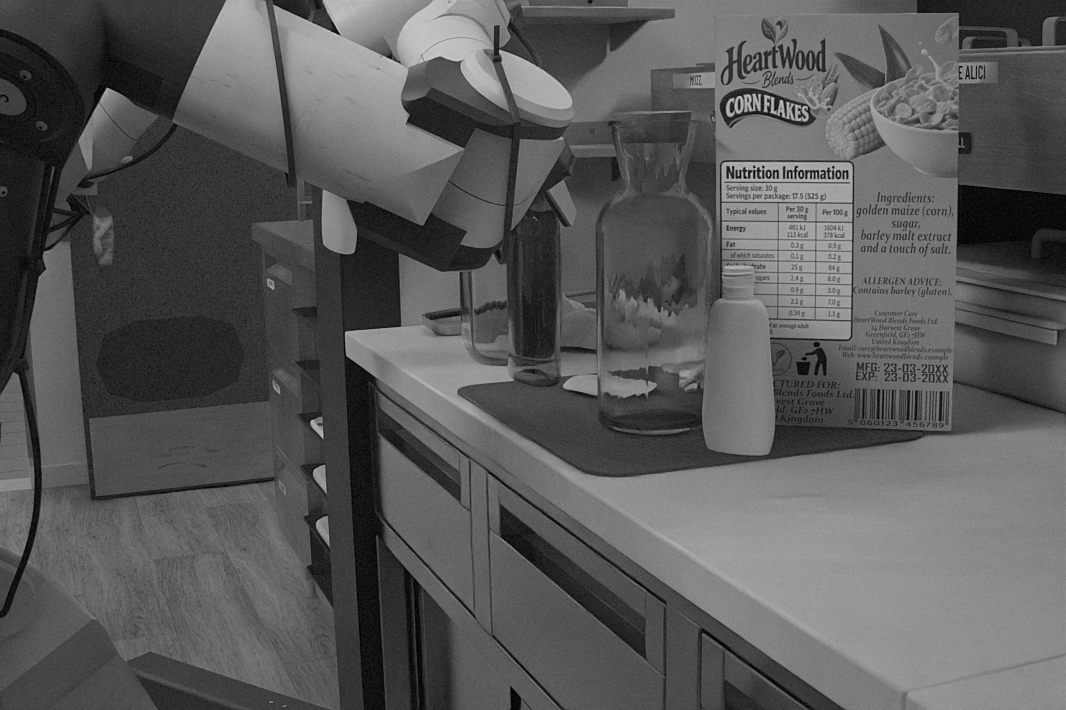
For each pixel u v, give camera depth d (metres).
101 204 4.065
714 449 1.029
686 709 0.878
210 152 4.163
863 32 1.031
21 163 0.906
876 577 0.759
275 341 3.135
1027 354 1.166
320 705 2.739
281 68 0.803
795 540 0.828
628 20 1.609
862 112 1.043
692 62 1.739
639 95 1.722
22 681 0.999
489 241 0.912
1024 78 1.062
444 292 1.678
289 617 3.225
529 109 0.853
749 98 1.063
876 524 0.854
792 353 1.091
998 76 1.091
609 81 1.705
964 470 0.971
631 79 1.715
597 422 1.131
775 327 1.090
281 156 0.832
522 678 1.184
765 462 1.008
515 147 0.851
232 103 0.806
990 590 0.732
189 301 4.213
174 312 4.201
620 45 1.666
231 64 0.798
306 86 0.810
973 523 0.849
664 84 1.665
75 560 3.642
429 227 0.869
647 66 1.719
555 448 1.050
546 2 1.654
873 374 1.077
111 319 4.131
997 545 0.806
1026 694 0.599
